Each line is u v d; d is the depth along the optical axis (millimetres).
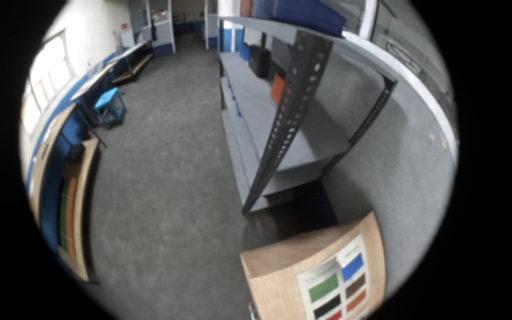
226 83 1251
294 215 1038
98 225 697
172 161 1325
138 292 379
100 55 1579
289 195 1047
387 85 250
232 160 1244
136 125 1626
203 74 2617
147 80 2534
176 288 544
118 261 538
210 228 951
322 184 774
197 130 1615
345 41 409
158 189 1116
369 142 423
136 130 1567
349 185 546
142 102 1978
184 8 6536
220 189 1181
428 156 114
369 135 420
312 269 240
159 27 2910
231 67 878
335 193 651
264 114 565
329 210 691
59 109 709
